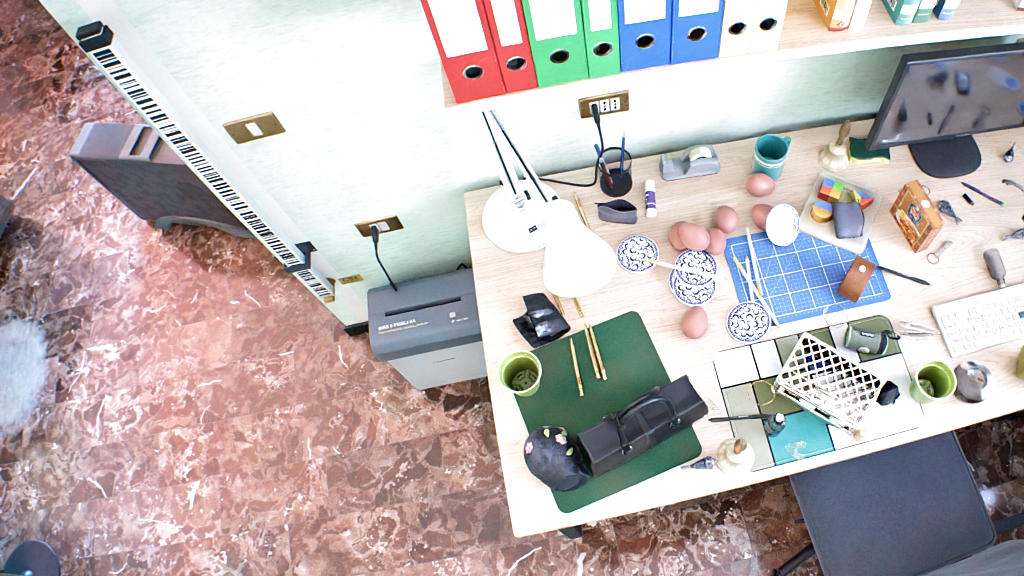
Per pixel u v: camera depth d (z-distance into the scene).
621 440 1.338
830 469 1.747
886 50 1.648
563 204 1.234
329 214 1.709
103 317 2.334
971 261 1.687
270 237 1.627
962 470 1.750
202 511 2.078
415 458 2.186
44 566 1.939
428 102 1.449
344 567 2.038
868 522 1.704
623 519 2.135
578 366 1.541
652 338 1.584
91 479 2.092
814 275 1.654
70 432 2.152
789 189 1.750
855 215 1.640
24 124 2.702
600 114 1.628
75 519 2.033
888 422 1.519
